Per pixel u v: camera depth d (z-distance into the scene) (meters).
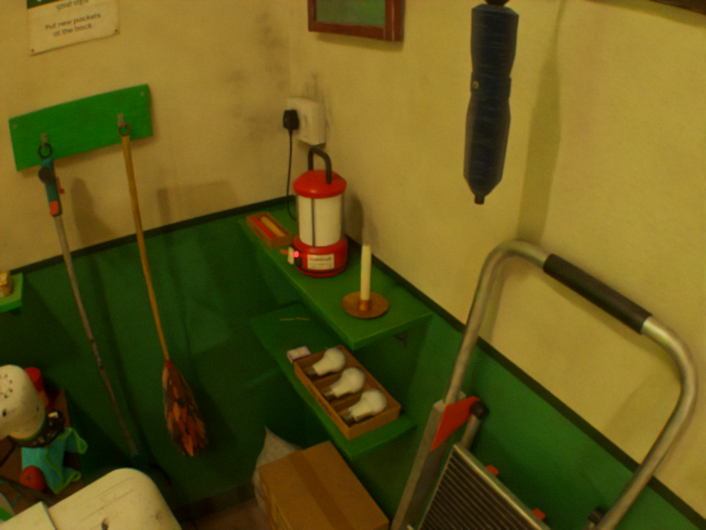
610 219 0.540
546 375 0.699
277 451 1.593
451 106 0.728
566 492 0.702
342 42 0.928
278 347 1.296
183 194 1.161
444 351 0.917
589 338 0.612
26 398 0.674
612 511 0.535
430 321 0.932
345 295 0.959
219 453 1.613
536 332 0.699
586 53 0.494
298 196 0.964
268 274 1.399
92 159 0.997
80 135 0.943
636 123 0.468
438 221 0.836
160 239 1.179
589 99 0.515
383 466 1.284
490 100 0.475
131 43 0.924
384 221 0.980
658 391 0.521
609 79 0.480
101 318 1.178
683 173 0.433
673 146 0.434
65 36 0.831
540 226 0.644
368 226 1.036
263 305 1.437
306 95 1.116
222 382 1.483
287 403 1.672
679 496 0.500
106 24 0.869
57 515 0.375
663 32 0.394
